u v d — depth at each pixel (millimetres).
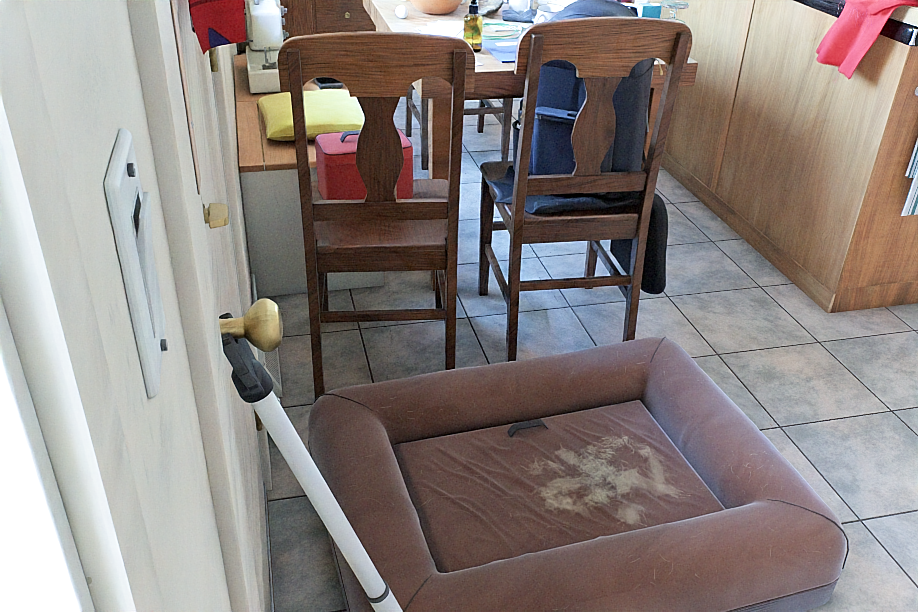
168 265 553
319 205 2043
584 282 2396
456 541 1729
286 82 1856
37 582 247
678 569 1592
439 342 2572
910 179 2563
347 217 2070
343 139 2216
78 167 310
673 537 1644
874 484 2091
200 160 1175
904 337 2665
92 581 267
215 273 1248
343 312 2211
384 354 2510
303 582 1790
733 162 3241
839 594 1801
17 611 251
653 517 1800
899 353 2587
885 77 2420
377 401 1986
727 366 2508
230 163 1583
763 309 2786
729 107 3219
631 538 1641
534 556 1599
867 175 2532
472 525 1769
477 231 3217
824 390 2416
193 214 592
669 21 1994
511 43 2656
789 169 2902
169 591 419
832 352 2582
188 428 571
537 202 2312
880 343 2632
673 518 1798
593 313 2737
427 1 2910
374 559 1579
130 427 360
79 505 251
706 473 1918
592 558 1592
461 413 2028
